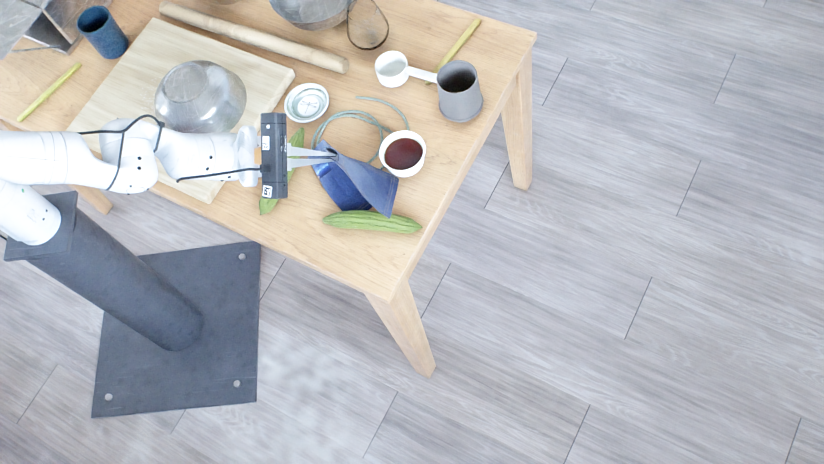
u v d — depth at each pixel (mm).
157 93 1527
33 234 1449
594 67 2218
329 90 1570
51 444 2010
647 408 1788
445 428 1849
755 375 1778
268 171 1079
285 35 1655
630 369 1833
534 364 1878
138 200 2298
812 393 1739
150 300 1802
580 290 1939
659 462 1733
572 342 1885
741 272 1887
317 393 1943
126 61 1666
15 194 1367
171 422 1978
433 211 1408
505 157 2142
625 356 1848
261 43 1621
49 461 1990
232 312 2068
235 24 1647
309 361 1984
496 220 2063
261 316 2063
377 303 1444
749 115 2066
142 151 1035
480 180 2124
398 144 1432
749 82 2109
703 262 1914
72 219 1498
